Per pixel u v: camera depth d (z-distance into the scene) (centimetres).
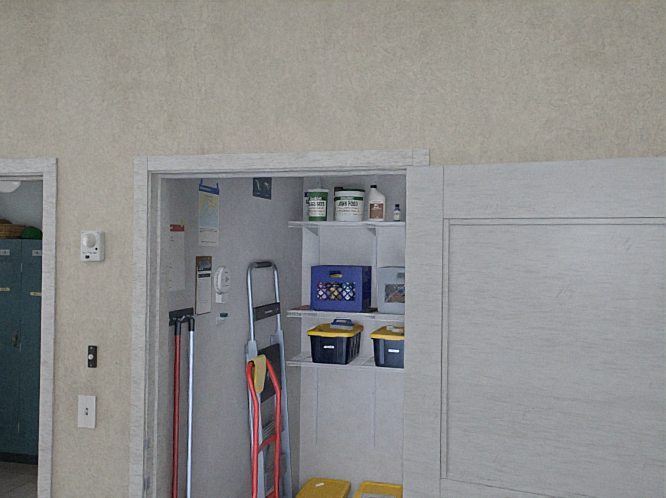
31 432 512.7
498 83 192.1
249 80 213.2
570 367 175.6
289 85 209.5
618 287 171.0
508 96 191.4
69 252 231.2
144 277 222.1
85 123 229.6
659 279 167.3
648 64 181.6
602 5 184.7
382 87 201.4
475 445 185.7
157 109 222.1
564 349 176.2
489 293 184.2
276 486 313.8
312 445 436.3
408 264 192.8
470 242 186.4
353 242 429.0
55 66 232.8
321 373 434.7
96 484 228.0
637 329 169.2
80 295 230.0
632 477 169.7
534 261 179.4
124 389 225.2
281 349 377.5
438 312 189.1
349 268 391.7
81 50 230.0
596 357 173.1
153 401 226.8
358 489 407.4
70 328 231.0
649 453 168.1
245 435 342.4
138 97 224.0
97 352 228.1
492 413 183.8
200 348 288.6
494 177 182.9
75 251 230.6
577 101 186.4
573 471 175.3
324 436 434.1
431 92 197.3
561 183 175.8
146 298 222.4
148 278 223.0
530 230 179.9
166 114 221.2
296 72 208.8
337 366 431.8
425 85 197.8
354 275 390.5
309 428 436.8
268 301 374.0
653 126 181.2
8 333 518.7
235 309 326.7
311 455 436.4
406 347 192.9
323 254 434.5
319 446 435.0
